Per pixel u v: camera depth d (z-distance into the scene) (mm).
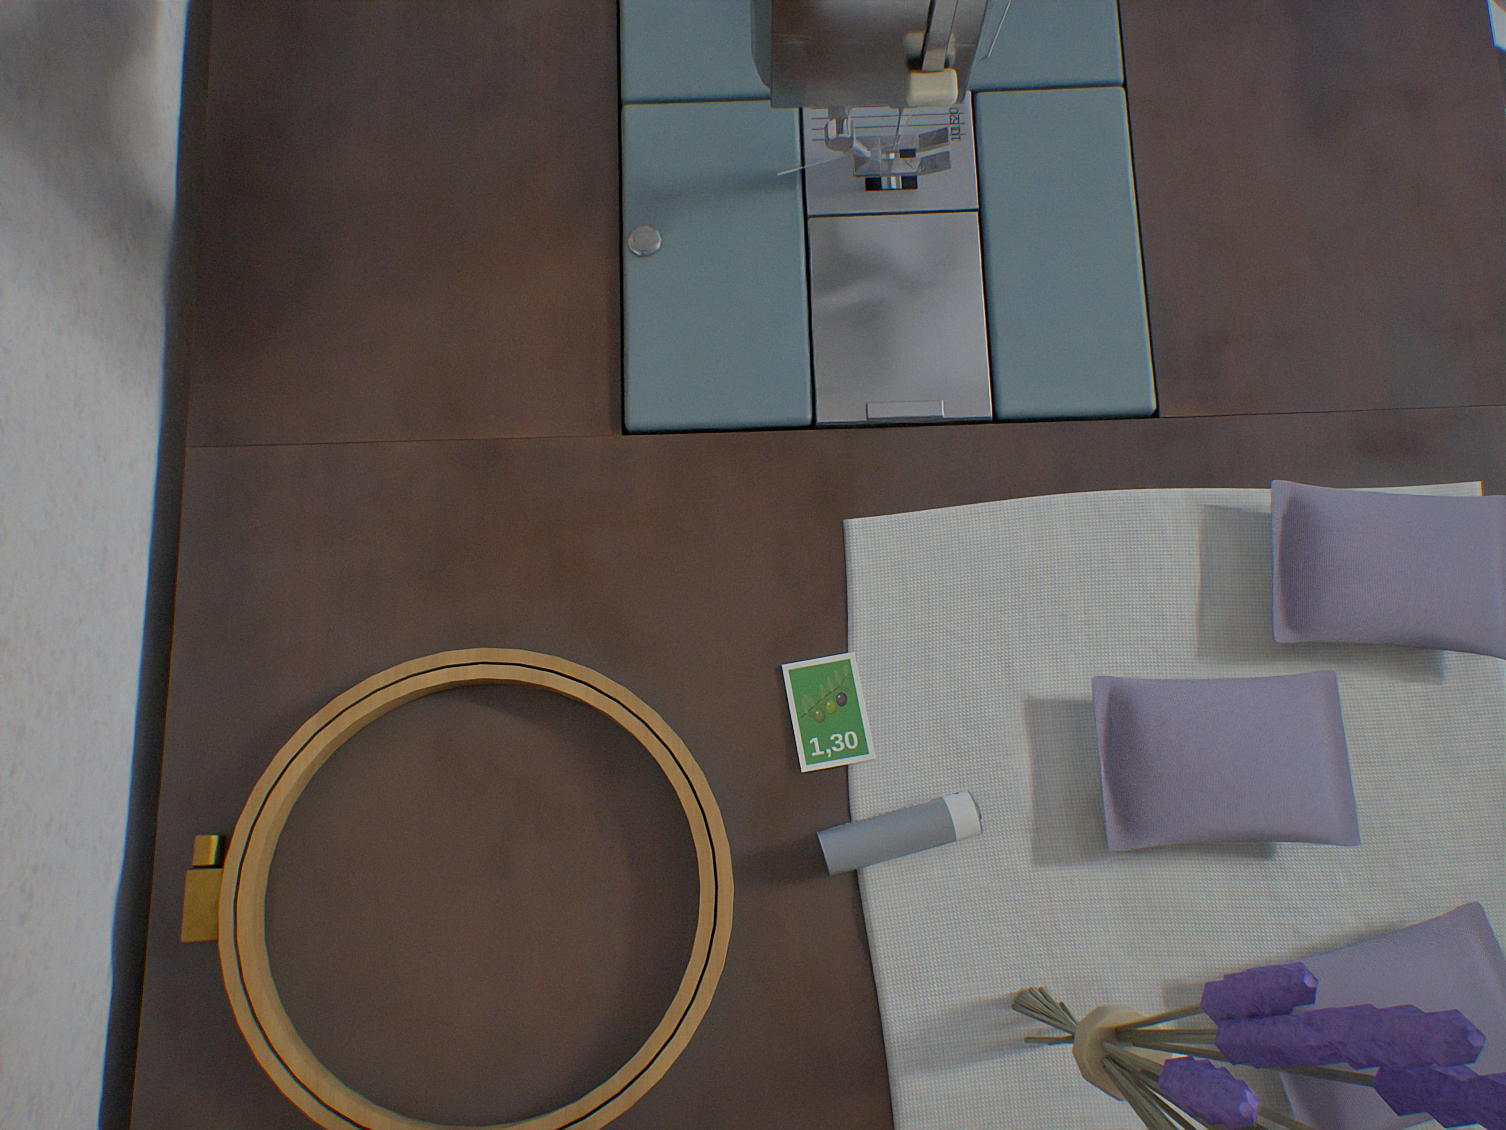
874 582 463
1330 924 434
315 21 518
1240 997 221
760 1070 426
